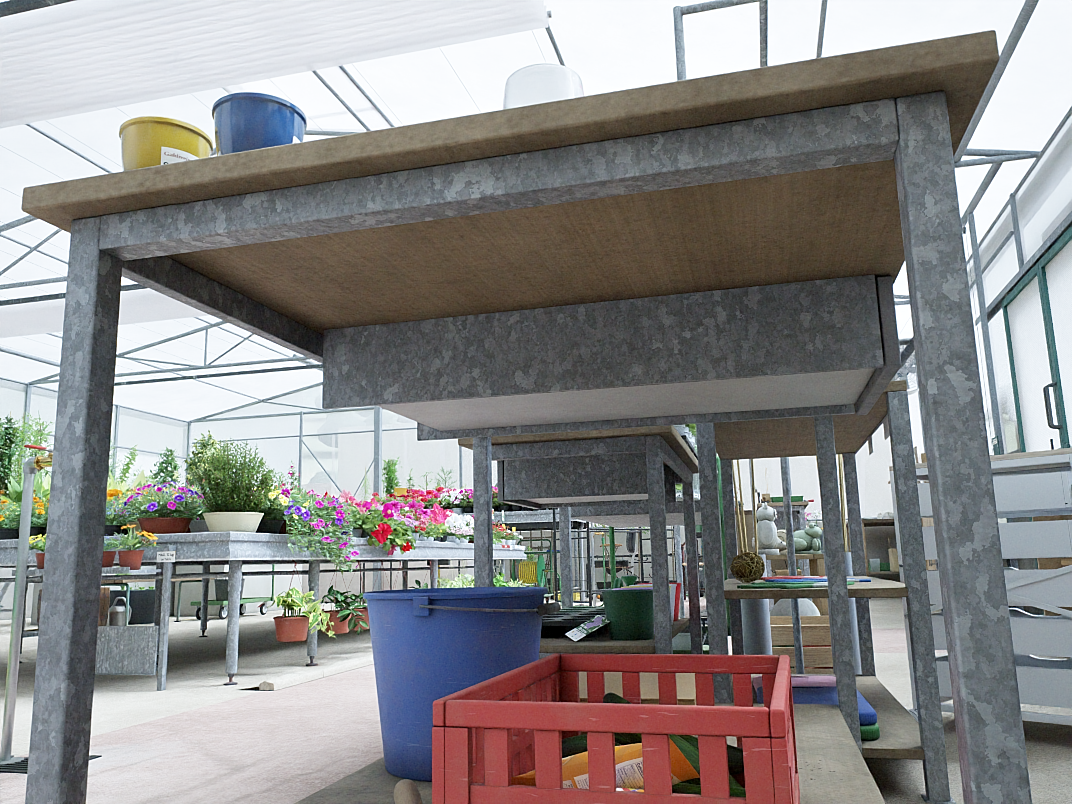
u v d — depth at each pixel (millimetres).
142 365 11679
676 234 904
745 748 675
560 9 4843
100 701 3324
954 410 594
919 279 615
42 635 755
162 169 772
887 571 10041
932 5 4277
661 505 1966
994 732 554
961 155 5519
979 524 578
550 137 692
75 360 798
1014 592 2276
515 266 990
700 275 1036
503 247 930
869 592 1805
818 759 1235
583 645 1966
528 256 959
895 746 1762
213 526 3843
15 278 8660
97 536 788
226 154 757
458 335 1177
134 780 2046
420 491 10586
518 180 711
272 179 755
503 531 7811
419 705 1167
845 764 1201
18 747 2471
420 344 1189
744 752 675
